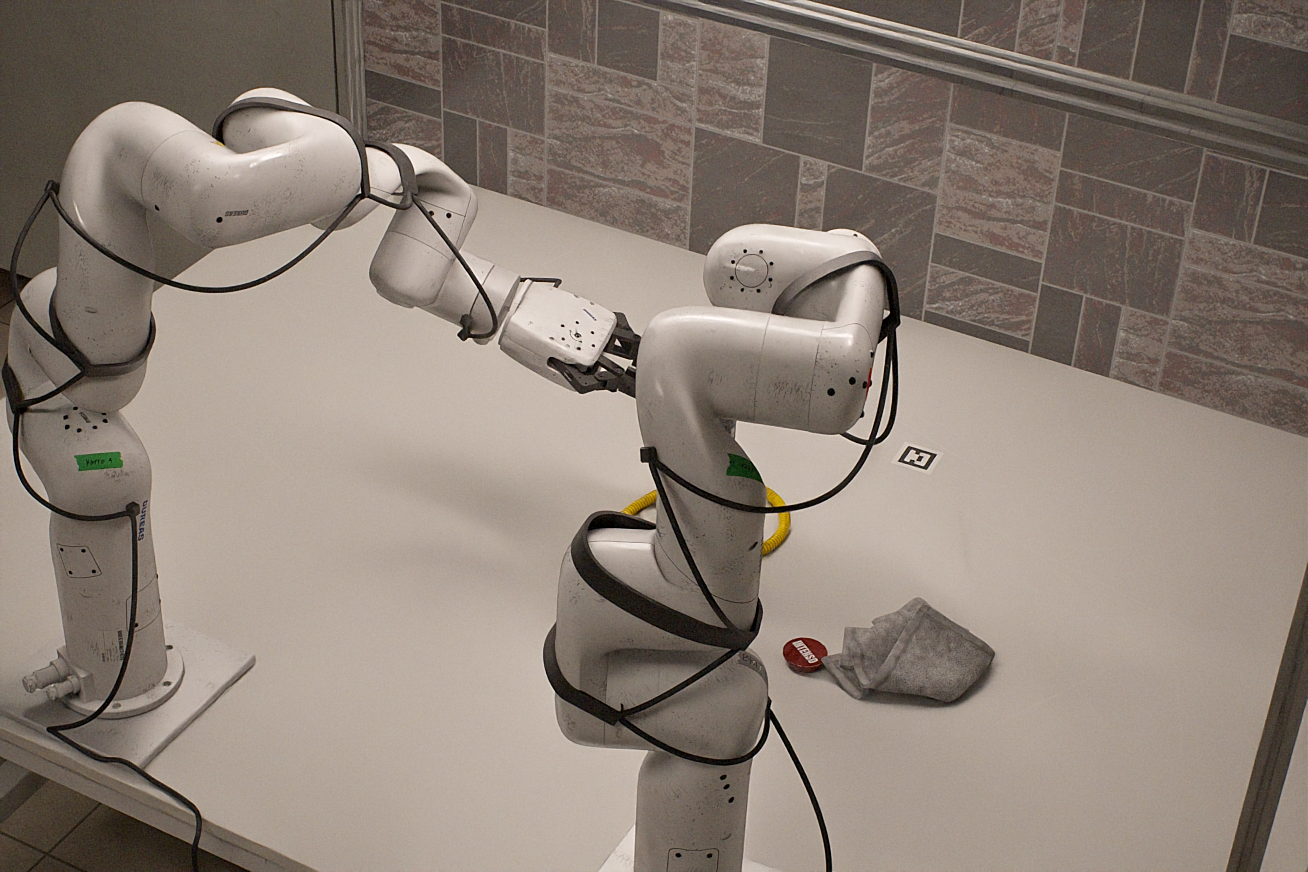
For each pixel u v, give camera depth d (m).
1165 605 2.380
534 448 2.576
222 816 2.076
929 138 2.691
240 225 1.906
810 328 1.663
